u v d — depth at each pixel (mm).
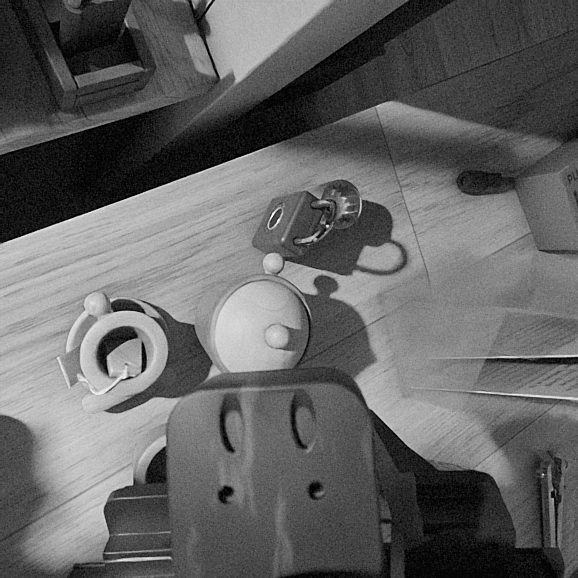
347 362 442
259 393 116
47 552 347
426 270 476
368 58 1170
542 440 551
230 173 390
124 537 196
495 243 511
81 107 399
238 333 313
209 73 441
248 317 314
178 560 117
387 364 461
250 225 399
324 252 428
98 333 319
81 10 301
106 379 323
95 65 374
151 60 372
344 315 439
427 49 1616
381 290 455
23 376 336
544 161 519
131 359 333
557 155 517
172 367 377
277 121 1407
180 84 431
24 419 337
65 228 342
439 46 1636
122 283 359
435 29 1626
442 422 491
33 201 1160
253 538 116
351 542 114
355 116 436
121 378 326
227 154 1349
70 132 424
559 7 1856
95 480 357
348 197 398
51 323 341
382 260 454
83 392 351
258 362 318
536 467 549
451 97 479
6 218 1139
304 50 400
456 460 501
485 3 1708
